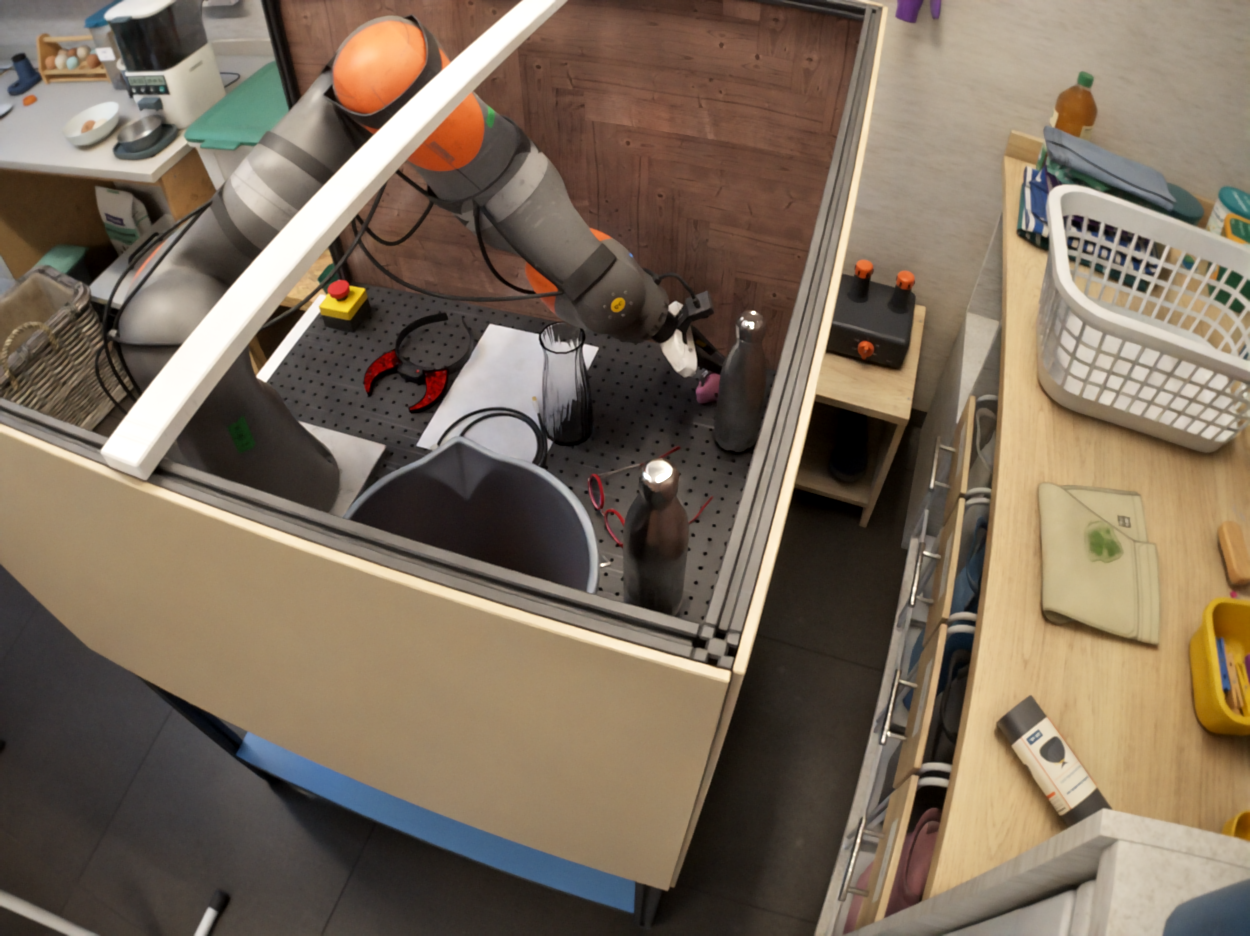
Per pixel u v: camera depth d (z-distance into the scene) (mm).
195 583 550
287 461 1141
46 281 2167
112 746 1703
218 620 607
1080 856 442
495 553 1087
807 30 928
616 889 1342
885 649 1858
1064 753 750
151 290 894
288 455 1142
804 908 1505
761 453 452
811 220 1155
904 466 2181
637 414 1359
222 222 873
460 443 979
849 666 1836
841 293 1811
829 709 1774
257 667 683
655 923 1500
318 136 878
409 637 466
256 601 524
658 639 386
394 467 1302
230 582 514
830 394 1752
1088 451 1056
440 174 906
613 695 431
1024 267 1302
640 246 1300
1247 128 1244
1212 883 378
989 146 1549
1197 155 1334
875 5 869
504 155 927
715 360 1281
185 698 1038
